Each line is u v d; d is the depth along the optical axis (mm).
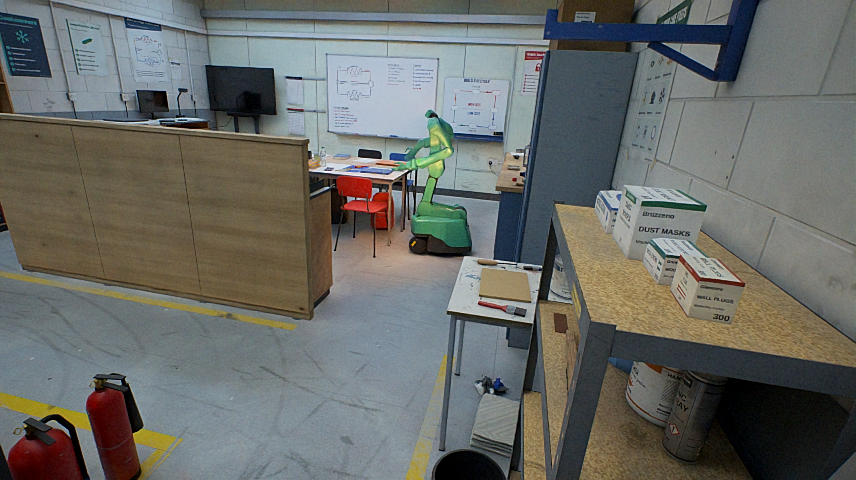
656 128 1632
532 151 2302
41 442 1308
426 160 3916
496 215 5802
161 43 6003
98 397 1507
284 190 2596
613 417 897
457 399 2222
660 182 1518
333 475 1742
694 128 1285
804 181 771
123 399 1574
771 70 920
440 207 4187
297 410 2082
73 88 4915
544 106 2212
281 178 2574
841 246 670
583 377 616
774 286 766
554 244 1346
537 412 1432
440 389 2289
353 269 3770
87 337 2566
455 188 6707
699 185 1199
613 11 2179
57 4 4638
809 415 687
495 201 6598
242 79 6699
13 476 1279
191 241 2892
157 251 2992
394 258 4076
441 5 5904
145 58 5783
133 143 2741
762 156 912
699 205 798
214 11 6579
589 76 2119
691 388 752
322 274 3092
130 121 5149
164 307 2956
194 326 2747
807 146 775
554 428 857
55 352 2410
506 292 1787
